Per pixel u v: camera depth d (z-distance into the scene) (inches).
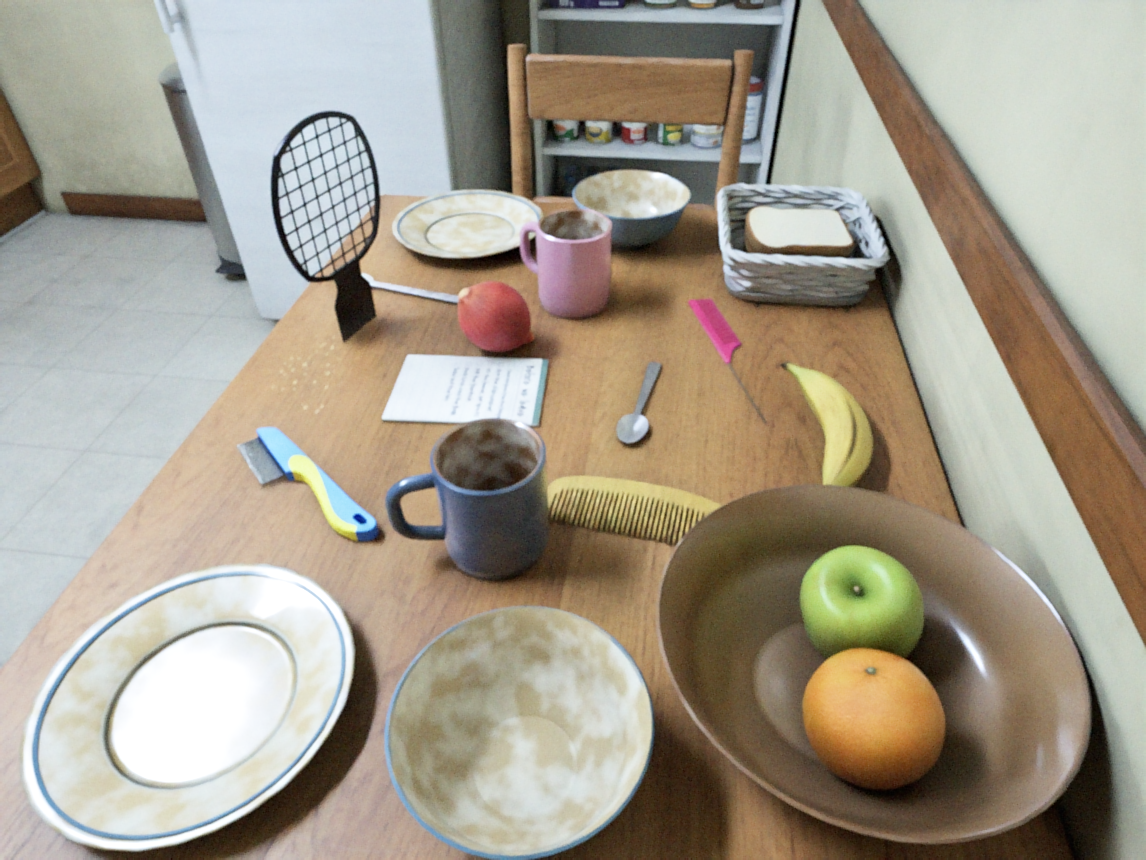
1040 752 16.05
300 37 64.82
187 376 79.78
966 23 27.65
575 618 18.35
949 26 29.44
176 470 26.09
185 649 20.45
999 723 17.61
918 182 29.62
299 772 18.04
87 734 18.41
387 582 22.32
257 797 16.84
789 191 37.58
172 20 63.82
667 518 23.74
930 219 29.75
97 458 70.14
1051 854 16.49
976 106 26.04
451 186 71.83
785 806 17.32
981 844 16.66
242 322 87.74
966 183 25.06
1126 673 15.52
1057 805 17.60
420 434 27.40
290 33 64.72
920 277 30.36
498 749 18.17
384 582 22.32
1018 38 23.16
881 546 20.91
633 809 17.31
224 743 18.42
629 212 39.87
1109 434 15.74
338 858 16.58
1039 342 19.00
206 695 19.40
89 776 17.56
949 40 29.30
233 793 17.11
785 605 20.91
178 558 23.10
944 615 19.92
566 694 18.76
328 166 72.14
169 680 19.74
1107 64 18.13
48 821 16.45
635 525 23.84
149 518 24.38
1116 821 15.45
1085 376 17.00
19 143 102.87
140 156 103.24
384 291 35.19
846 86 47.40
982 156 25.16
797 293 33.45
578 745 18.14
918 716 15.83
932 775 17.14
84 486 67.33
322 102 68.21
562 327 32.69
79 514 64.73
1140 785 14.82
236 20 64.65
